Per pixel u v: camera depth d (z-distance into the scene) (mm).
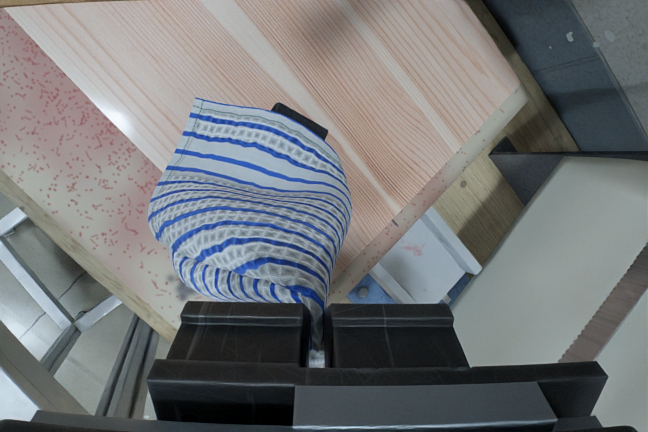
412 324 85
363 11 364
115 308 1325
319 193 284
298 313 85
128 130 318
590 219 375
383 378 67
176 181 303
